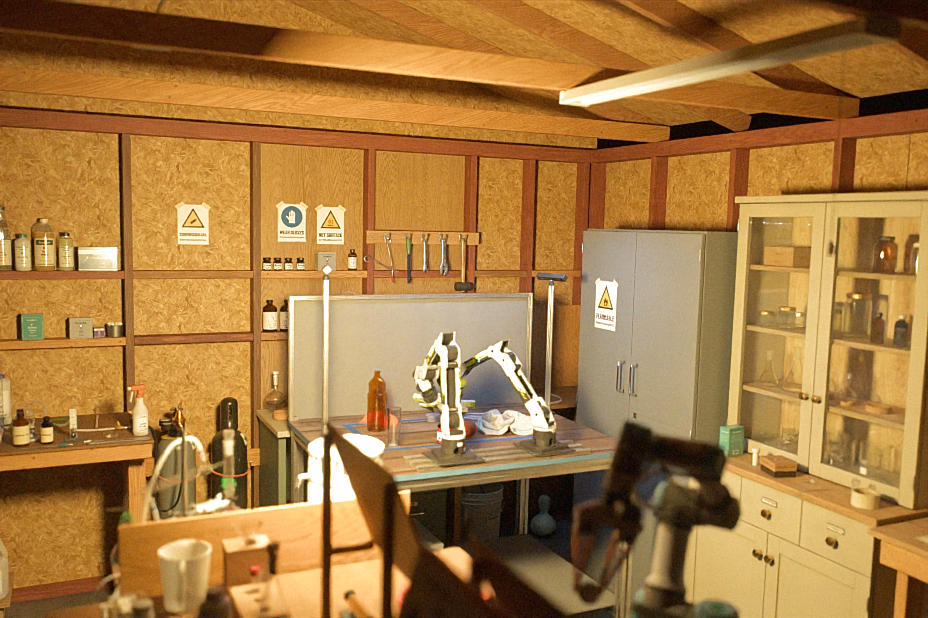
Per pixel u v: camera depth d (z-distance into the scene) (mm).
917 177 3260
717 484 1692
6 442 3515
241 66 4272
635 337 4002
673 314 3748
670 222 4595
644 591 1824
